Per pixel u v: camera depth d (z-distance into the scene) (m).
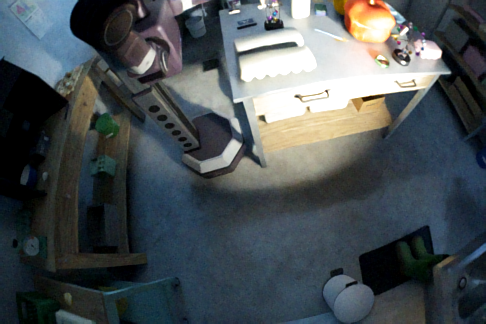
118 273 1.378
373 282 1.100
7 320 0.344
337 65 0.733
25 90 0.723
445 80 1.455
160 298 1.064
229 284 1.272
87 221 1.235
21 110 0.813
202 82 1.997
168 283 1.151
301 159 1.546
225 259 1.348
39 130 0.974
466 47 1.033
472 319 0.278
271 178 1.527
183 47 2.314
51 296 0.565
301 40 0.745
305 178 1.488
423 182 1.293
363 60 0.729
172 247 1.427
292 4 0.819
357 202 1.355
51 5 0.948
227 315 1.175
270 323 1.114
